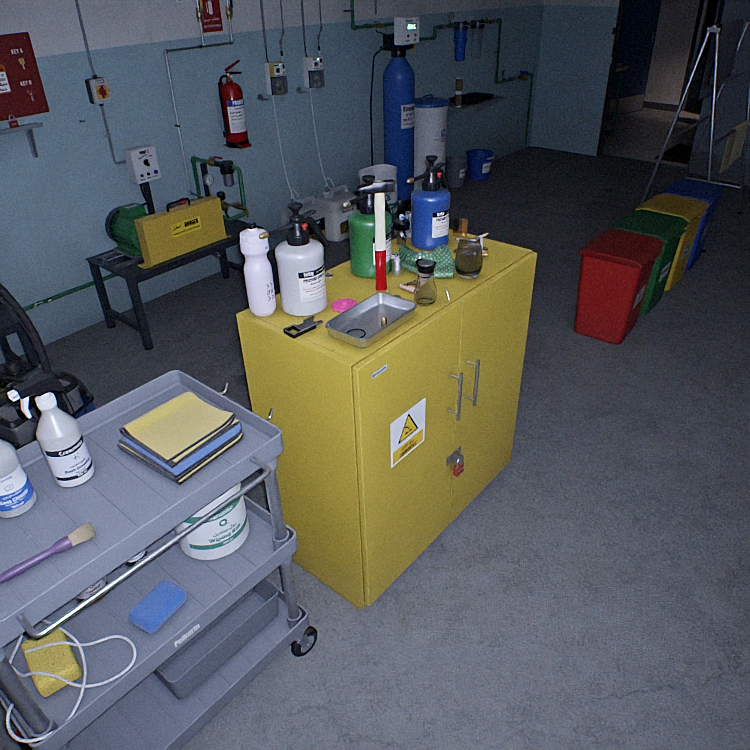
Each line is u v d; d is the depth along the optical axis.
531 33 6.414
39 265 3.352
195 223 3.439
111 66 3.271
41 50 2.976
